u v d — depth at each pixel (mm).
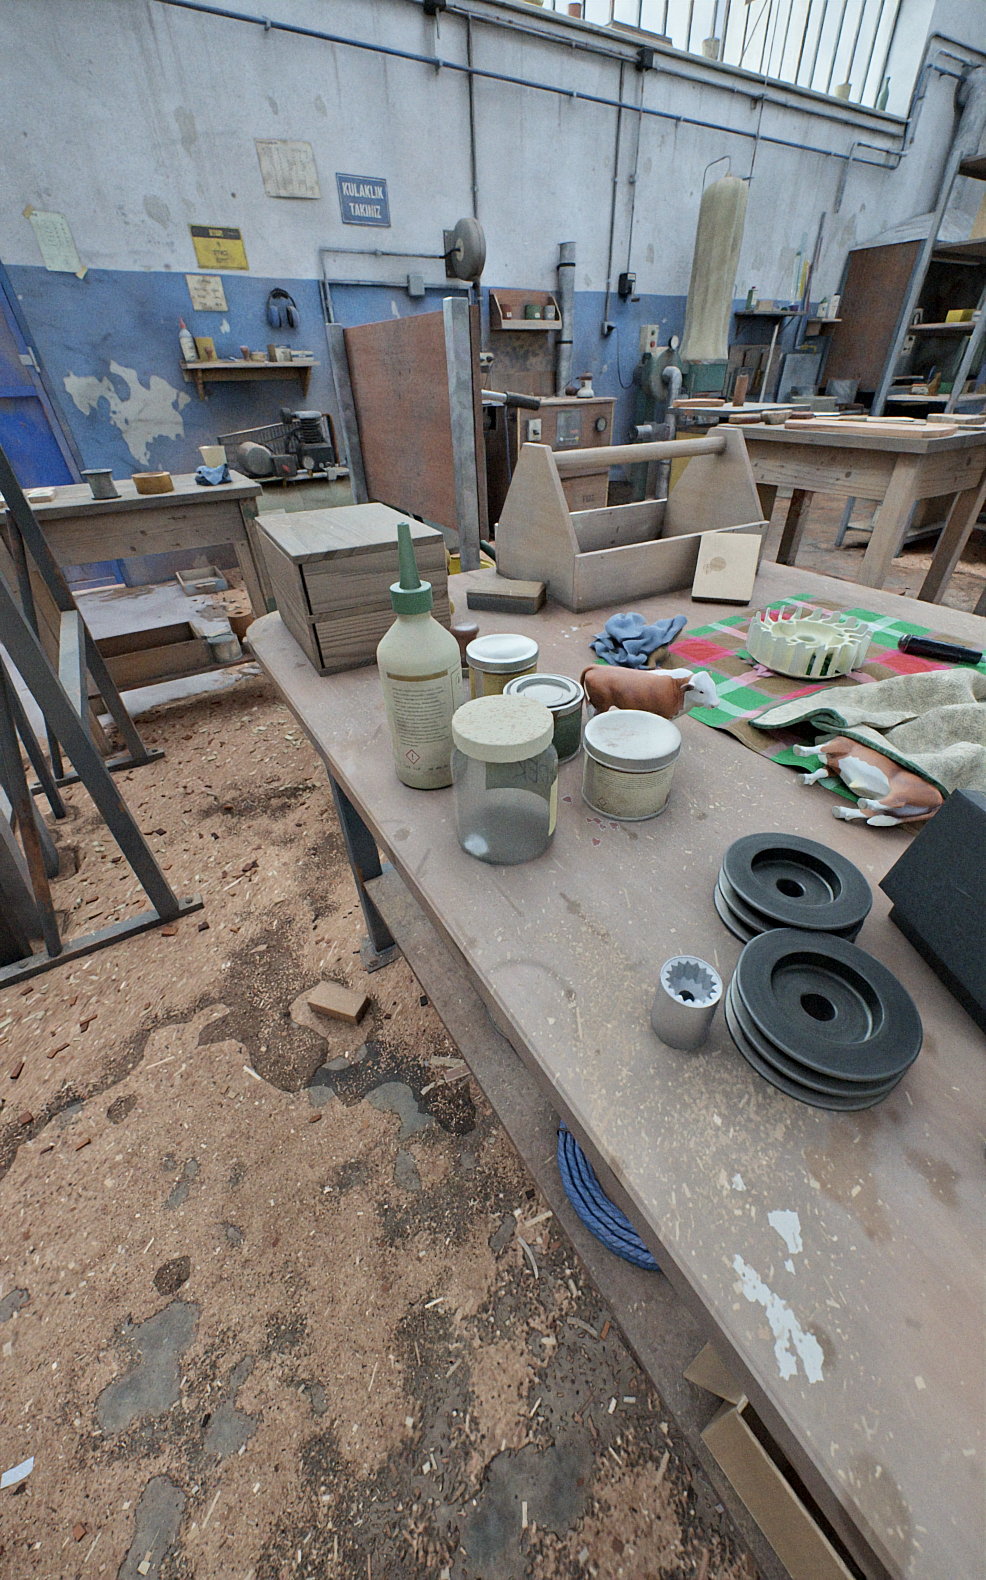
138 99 2644
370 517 771
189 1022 1153
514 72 3325
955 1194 256
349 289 3408
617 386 4657
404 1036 1114
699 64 3819
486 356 3961
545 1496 660
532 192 3669
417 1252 845
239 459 3236
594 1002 337
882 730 550
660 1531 639
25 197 2608
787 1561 471
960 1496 188
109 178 2712
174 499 1712
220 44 2694
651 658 696
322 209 3170
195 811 1703
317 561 634
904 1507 187
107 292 2889
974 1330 220
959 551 2322
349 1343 767
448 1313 790
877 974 310
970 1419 202
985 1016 314
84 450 3131
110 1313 797
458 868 430
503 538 986
